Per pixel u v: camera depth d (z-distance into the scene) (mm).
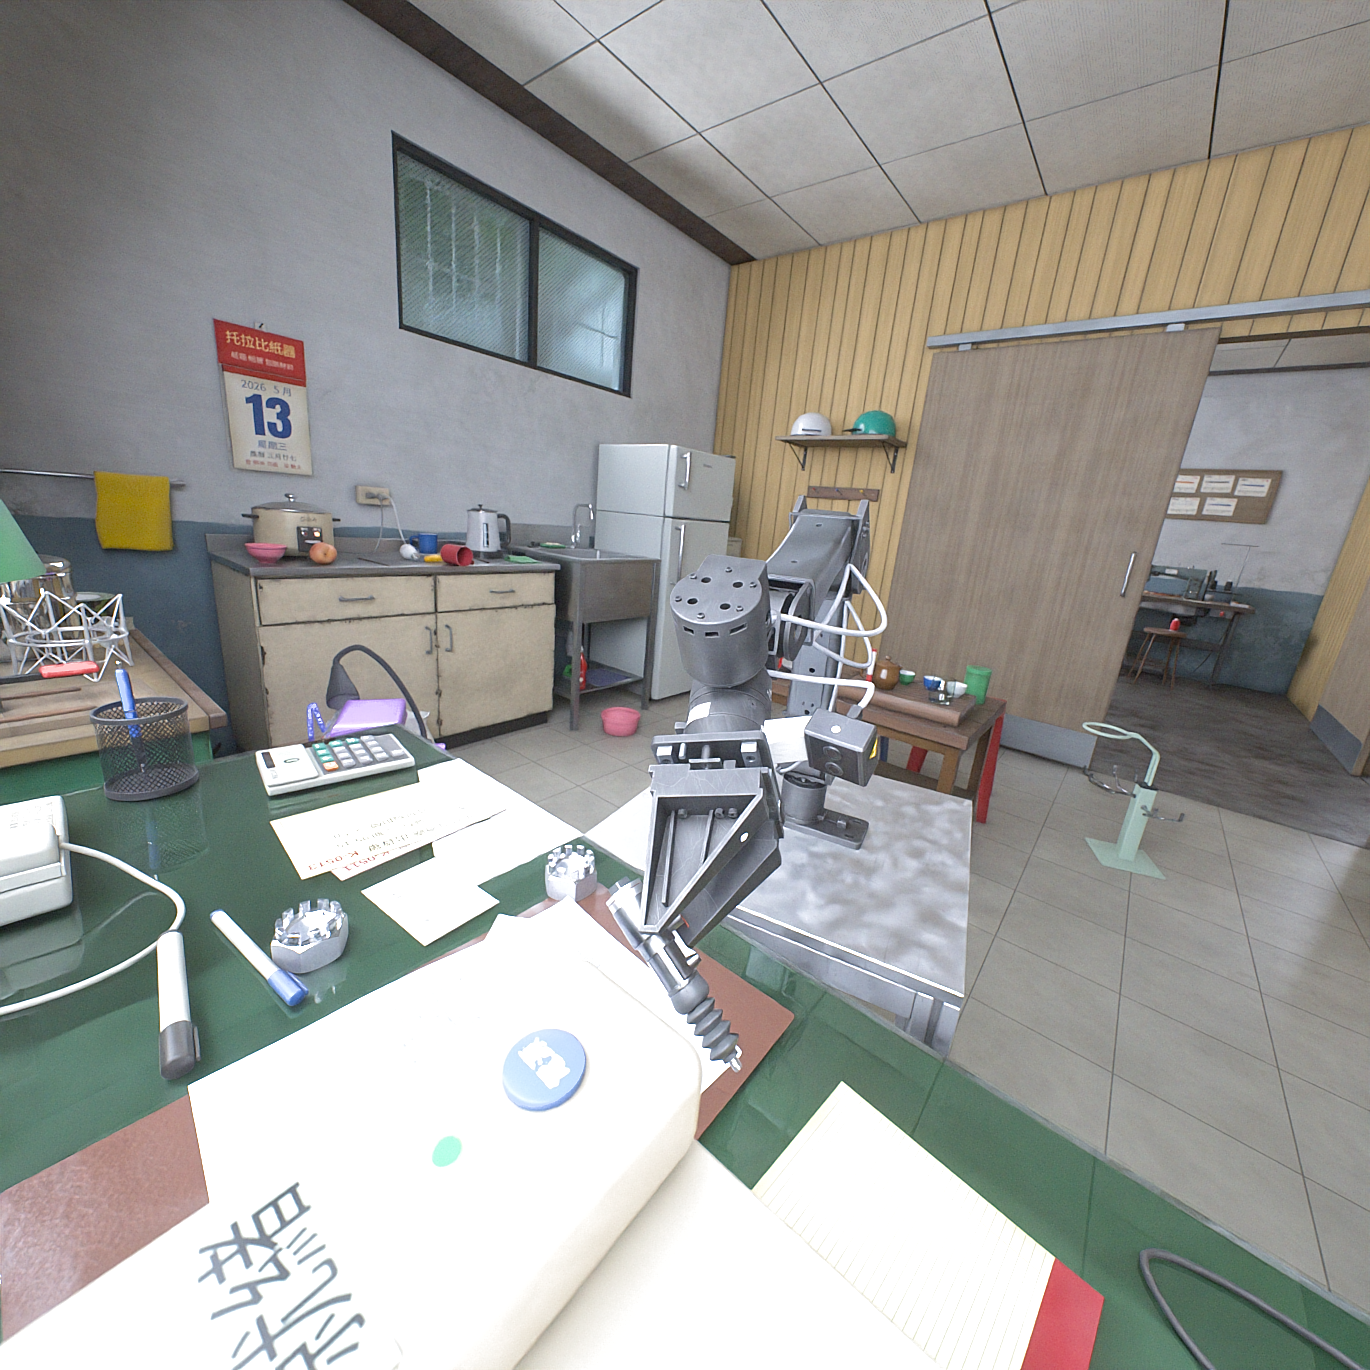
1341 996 1560
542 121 2583
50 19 1576
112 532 1844
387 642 2188
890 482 3426
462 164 2456
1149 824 2458
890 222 3135
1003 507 3029
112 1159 312
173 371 1923
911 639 3434
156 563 2002
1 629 950
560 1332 121
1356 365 4633
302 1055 377
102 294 1764
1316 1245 977
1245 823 2554
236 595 1951
